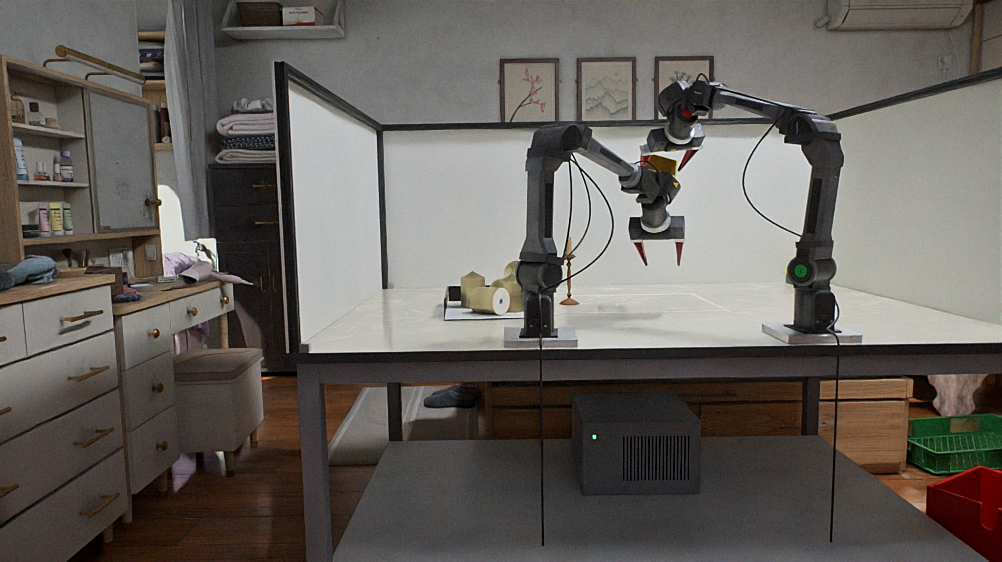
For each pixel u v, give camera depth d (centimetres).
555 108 462.3
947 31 461.4
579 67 459.4
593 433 197.9
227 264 431.6
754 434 267.8
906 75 464.4
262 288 429.5
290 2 454.8
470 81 461.8
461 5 456.2
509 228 245.8
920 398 374.1
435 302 210.2
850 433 268.2
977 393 381.7
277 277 432.5
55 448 188.5
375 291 234.3
